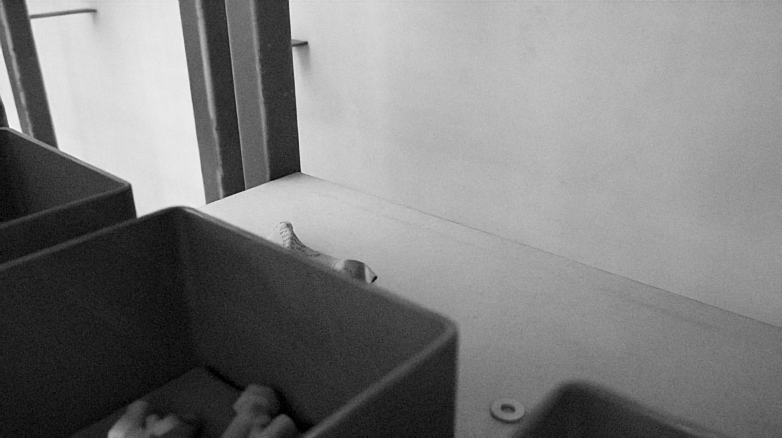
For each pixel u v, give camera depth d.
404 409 0.188
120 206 0.309
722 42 0.511
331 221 0.538
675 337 0.387
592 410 0.178
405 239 0.507
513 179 0.676
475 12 0.643
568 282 0.446
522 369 0.362
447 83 0.691
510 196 0.685
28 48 1.037
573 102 0.607
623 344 0.382
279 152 0.622
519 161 0.664
